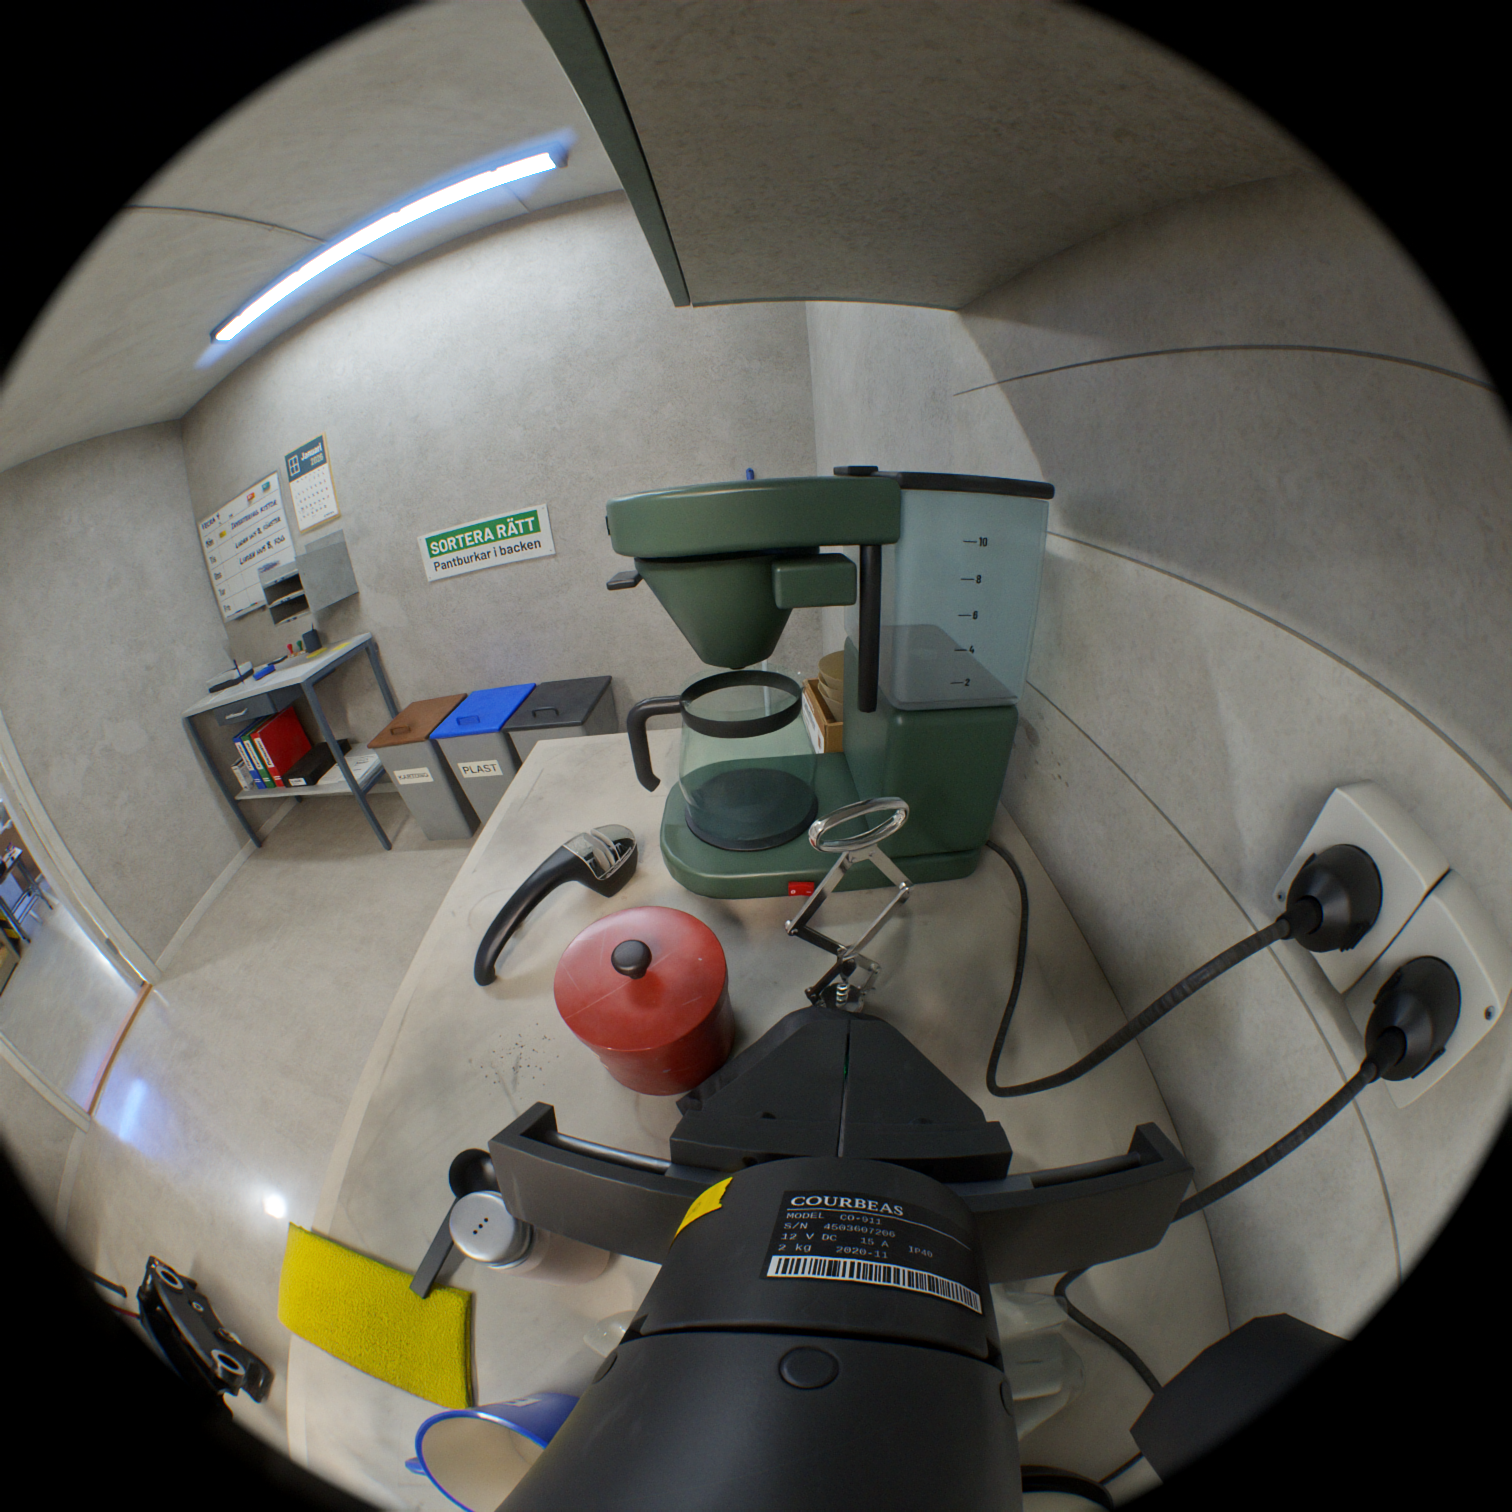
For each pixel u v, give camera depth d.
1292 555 0.131
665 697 0.421
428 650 1.898
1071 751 0.374
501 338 1.221
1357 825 0.091
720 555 0.412
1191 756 0.232
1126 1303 0.107
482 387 1.321
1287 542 0.131
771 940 0.397
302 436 1.279
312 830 2.050
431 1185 0.213
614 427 1.460
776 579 0.280
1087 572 0.317
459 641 1.885
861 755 0.444
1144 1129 0.067
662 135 0.107
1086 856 0.355
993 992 0.328
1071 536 0.327
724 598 0.317
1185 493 0.195
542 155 0.586
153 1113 0.576
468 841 1.927
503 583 1.760
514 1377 0.106
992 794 0.367
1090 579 0.315
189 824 1.475
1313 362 0.067
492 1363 0.111
